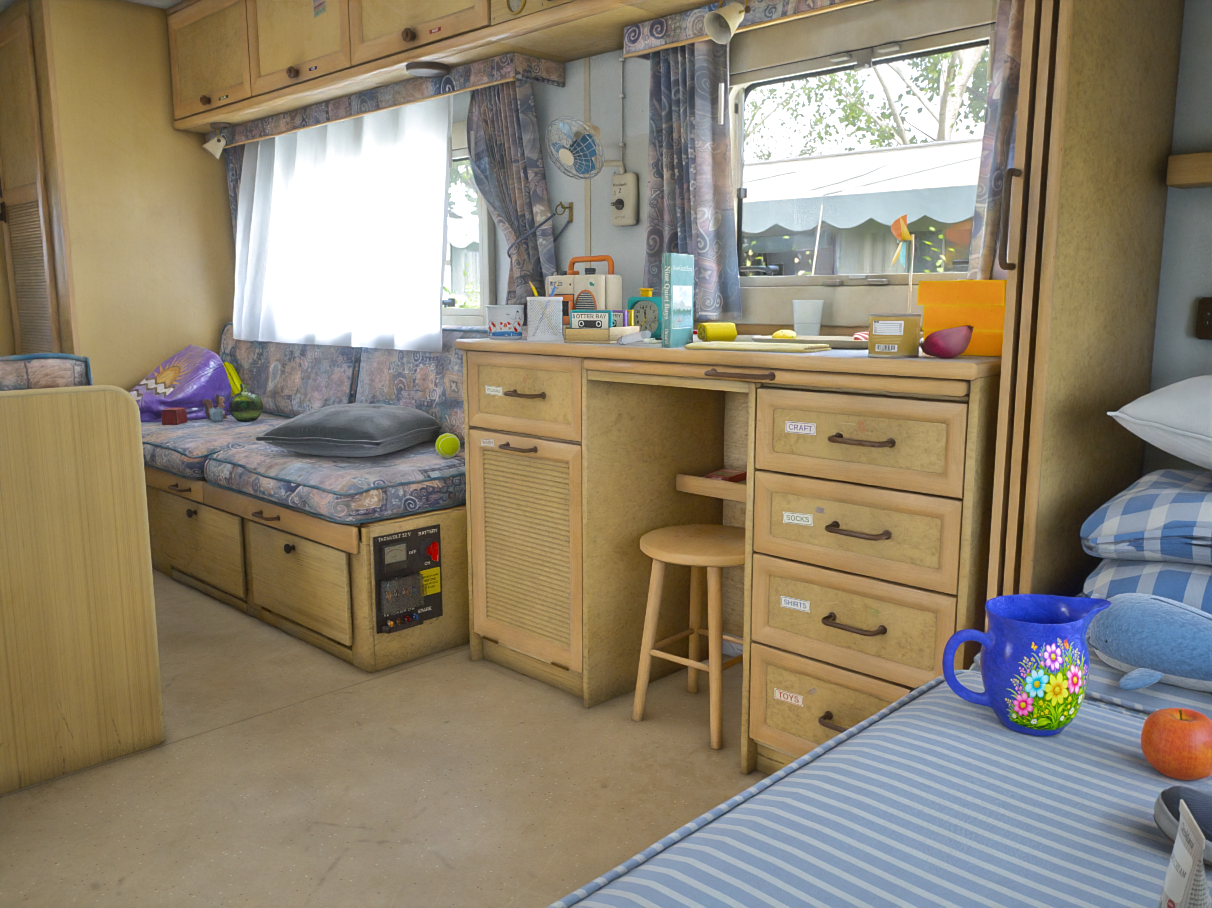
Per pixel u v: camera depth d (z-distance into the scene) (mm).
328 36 2923
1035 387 1397
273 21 3134
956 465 1505
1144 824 818
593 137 2327
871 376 1577
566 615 2198
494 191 2786
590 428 2079
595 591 2145
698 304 2311
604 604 2171
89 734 1907
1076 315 1449
